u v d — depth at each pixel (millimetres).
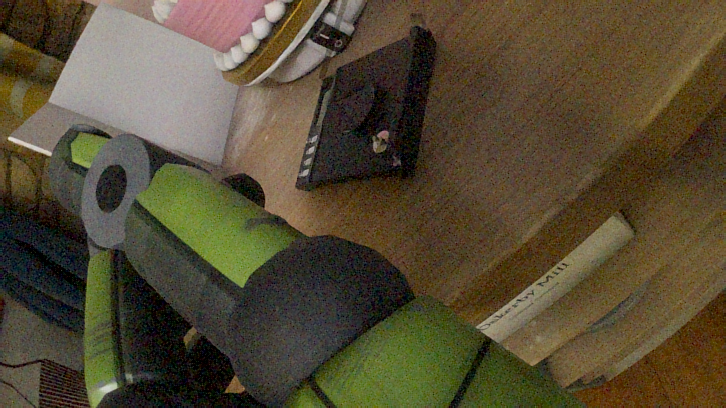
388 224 218
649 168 148
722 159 303
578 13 161
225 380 104
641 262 351
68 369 908
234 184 108
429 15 246
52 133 267
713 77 120
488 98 191
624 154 136
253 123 417
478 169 184
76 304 783
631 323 549
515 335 436
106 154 56
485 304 186
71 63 359
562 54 164
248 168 389
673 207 338
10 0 531
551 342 400
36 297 786
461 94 205
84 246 880
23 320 949
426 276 188
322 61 339
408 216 209
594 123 145
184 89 451
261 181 356
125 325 52
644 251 351
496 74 191
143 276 52
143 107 410
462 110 202
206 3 271
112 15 405
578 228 162
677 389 685
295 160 318
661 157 145
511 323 415
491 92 190
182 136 434
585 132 147
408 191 214
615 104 139
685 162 337
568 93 157
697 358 674
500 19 198
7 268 701
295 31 282
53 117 302
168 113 429
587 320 377
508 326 419
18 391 731
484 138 186
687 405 648
